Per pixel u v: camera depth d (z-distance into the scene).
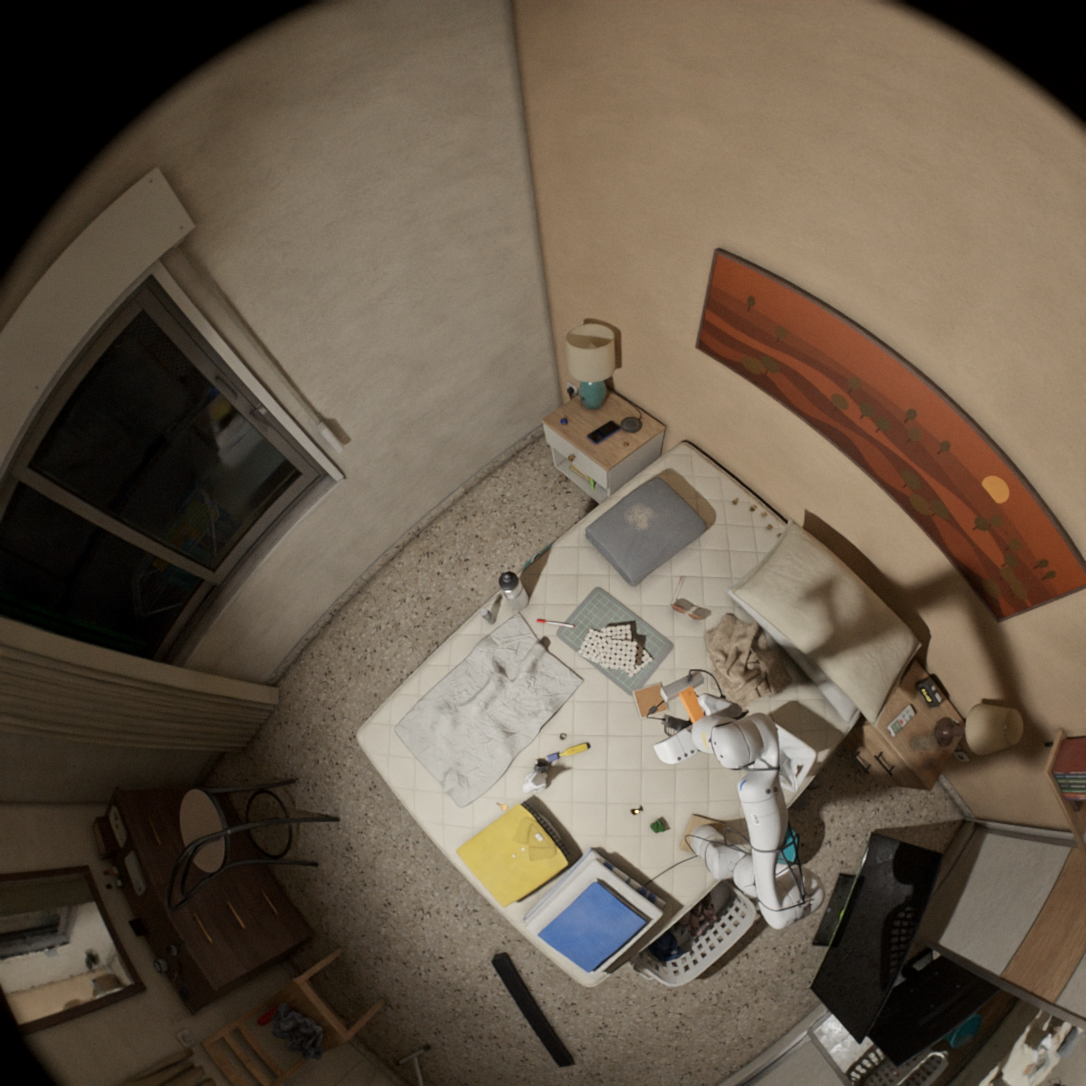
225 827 1.102
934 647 1.303
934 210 0.325
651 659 1.388
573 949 1.041
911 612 1.305
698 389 1.362
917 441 0.812
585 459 1.698
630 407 1.709
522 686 1.369
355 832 1.776
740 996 1.559
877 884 1.477
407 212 0.736
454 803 1.288
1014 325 0.389
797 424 1.146
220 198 0.289
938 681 1.393
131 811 0.999
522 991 1.536
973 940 1.090
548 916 1.098
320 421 1.167
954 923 1.275
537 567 1.482
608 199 0.820
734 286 0.853
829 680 1.272
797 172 0.449
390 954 1.612
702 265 0.876
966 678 1.230
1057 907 0.791
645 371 1.487
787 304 0.791
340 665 1.986
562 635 1.419
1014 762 1.183
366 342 1.071
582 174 0.763
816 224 0.548
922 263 0.451
